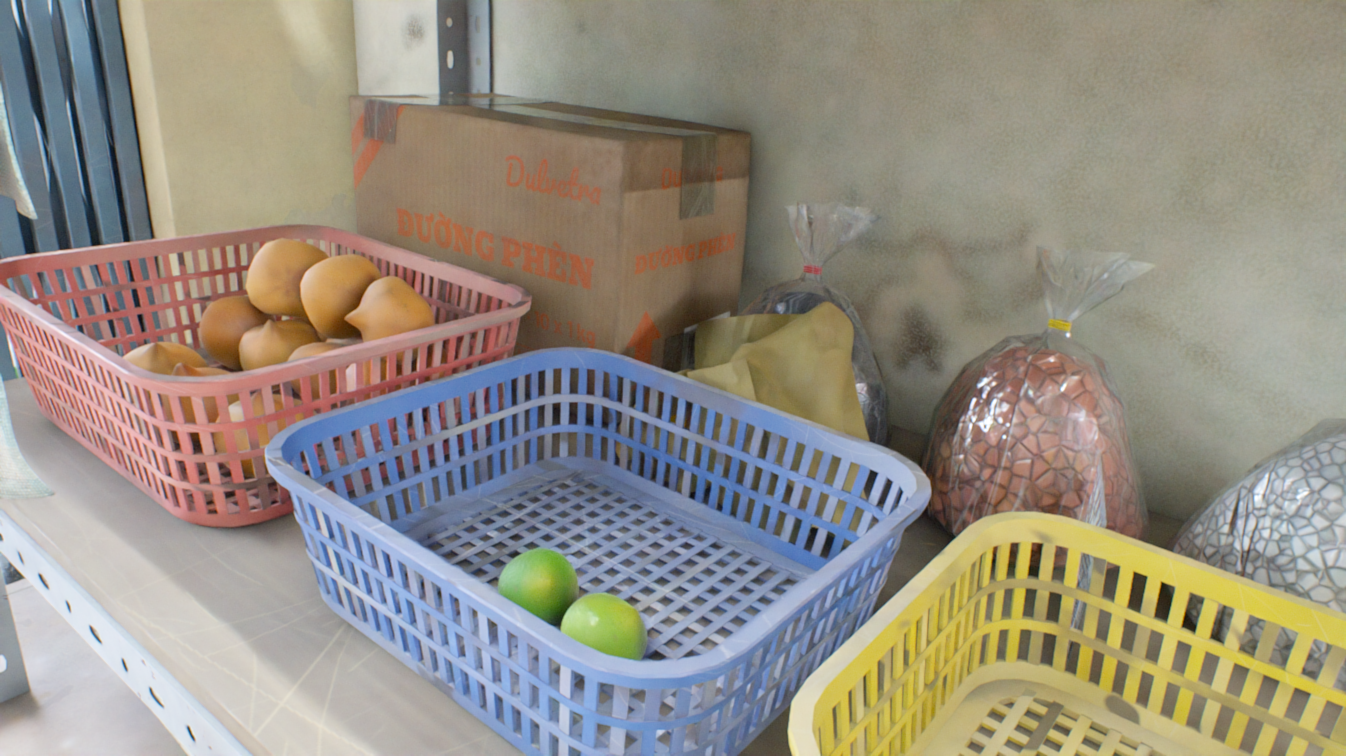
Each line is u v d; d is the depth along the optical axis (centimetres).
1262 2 56.3
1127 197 63.7
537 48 95.4
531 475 64.8
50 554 54.9
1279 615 40.7
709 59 82.4
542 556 48.0
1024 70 65.9
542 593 46.5
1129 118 62.4
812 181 79.0
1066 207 66.4
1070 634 46.4
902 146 73.1
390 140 80.9
